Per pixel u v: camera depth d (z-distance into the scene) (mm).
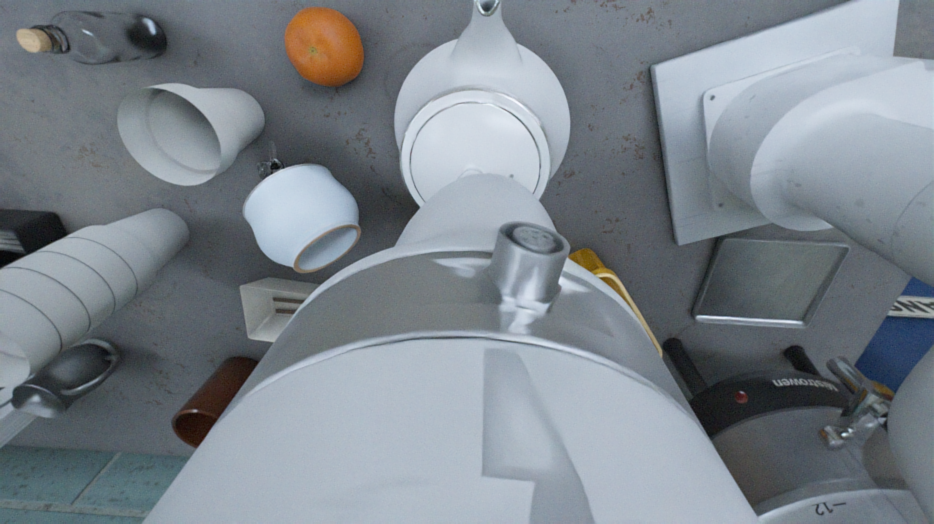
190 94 300
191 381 568
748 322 472
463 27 346
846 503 295
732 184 345
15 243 421
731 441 369
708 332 491
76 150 412
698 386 438
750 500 331
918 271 212
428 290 50
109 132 402
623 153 392
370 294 52
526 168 245
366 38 353
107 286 344
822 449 329
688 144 374
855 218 241
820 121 283
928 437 187
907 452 195
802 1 327
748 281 451
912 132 234
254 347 533
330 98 378
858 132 256
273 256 345
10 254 463
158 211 431
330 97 377
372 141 396
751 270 444
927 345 622
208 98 311
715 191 389
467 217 76
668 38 344
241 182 422
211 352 540
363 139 395
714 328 488
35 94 387
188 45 361
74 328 319
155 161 331
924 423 189
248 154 407
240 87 376
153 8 348
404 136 246
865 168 237
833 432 318
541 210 96
